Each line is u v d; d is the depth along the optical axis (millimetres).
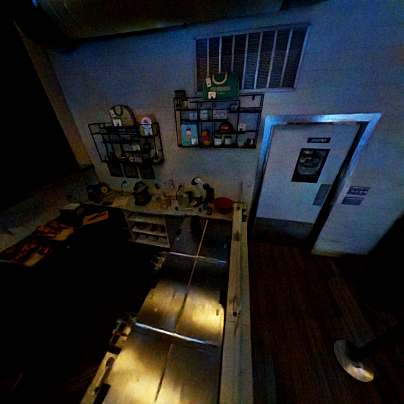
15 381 1530
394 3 1266
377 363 1622
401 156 1771
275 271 2515
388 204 2064
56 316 1824
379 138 1731
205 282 1472
